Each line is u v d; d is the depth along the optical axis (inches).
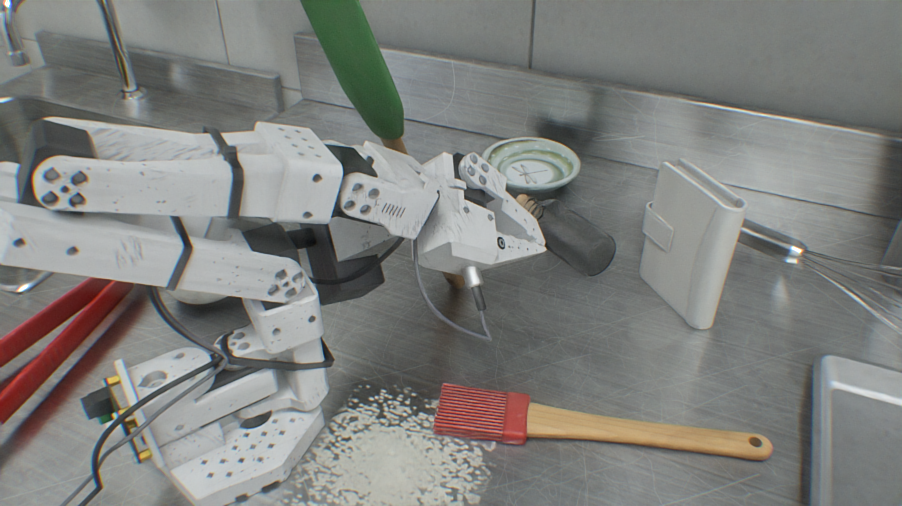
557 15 26.44
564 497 15.87
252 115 34.02
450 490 15.98
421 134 30.06
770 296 21.50
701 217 18.78
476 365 19.18
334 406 18.01
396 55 29.49
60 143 11.15
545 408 17.47
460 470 16.46
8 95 36.16
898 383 17.89
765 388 18.48
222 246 13.27
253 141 13.60
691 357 19.41
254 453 16.10
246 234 14.74
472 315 20.81
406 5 28.78
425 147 29.12
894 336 20.05
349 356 19.45
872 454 16.65
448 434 17.18
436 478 16.24
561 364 19.21
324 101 32.48
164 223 13.79
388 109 15.72
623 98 26.48
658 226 20.51
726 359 19.34
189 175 11.90
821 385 17.51
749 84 24.98
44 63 40.33
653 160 27.42
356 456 16.73
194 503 15.52
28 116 36.71
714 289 19.36
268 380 15.88
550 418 17.20
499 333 20.20
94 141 12.40
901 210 24.54
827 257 23.09
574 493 15.95
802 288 21.80
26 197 11.12
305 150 13.46
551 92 27.56
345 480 16.23
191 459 15.92
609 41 26.19
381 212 14.41
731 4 23.72
